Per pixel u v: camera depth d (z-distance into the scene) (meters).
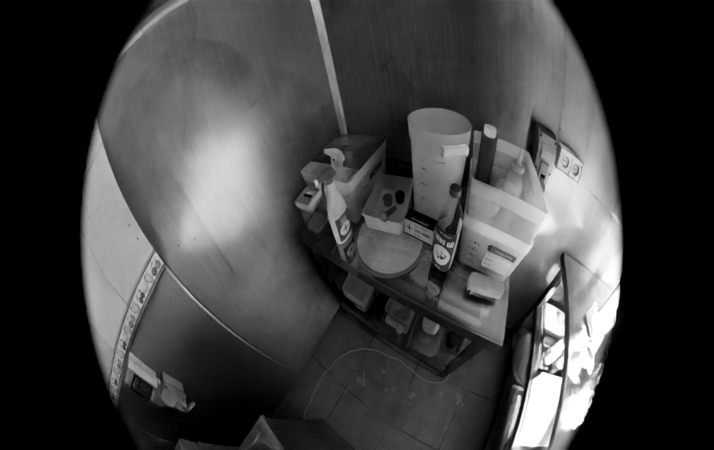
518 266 0.694
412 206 0.808
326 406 1.065
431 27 0.417
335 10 0.552
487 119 0.492
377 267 0.660
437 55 0.479
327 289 1.316
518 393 0.562
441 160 0.501
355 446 0.855
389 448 0.801
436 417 0.839
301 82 0.701
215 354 0.612
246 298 0.745
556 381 0.258
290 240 0.915
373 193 0.818
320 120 0.871
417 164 0.589
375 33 0.556
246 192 0.644
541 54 0.166
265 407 0.973
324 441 0.645
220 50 0.353
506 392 0.619
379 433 0.883
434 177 0.553
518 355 0.686
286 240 0.892
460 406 0.818
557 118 0.233
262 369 0.905
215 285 0.591
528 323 0.779
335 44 0.684
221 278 0.614
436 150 0.484
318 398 1.109
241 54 0.429
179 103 0.304
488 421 0.656
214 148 0.478
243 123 0.548
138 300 0.263
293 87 0.677
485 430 0.628
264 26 0.445
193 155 0.413
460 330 0.474
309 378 1.214
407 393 1.003
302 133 0.803
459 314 0.483
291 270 0.968
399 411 0.943
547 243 0.487
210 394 0.577
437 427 0.794
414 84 0.618
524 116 0.360
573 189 0.270
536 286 0.630
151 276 0.323
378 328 1.179
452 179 0.536
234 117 0.508
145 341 0.274
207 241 0.534
